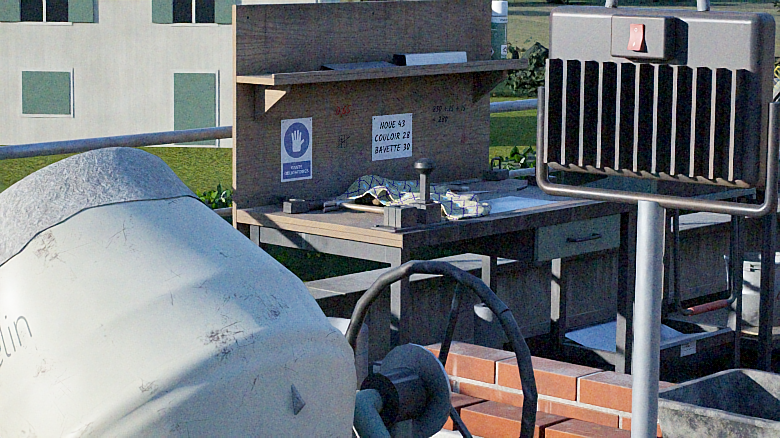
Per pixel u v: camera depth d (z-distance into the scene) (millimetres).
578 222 6111
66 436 2345
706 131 1726
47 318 2419
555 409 4174
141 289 2409
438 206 5645
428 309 6800
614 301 7661
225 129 6302
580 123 1789
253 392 2380
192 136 6190
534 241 5975
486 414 4100
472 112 6742
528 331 7239
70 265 2454
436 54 6398
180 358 2353
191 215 2559
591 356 6712
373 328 6590
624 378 4118
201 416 2347
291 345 2432
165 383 2335
